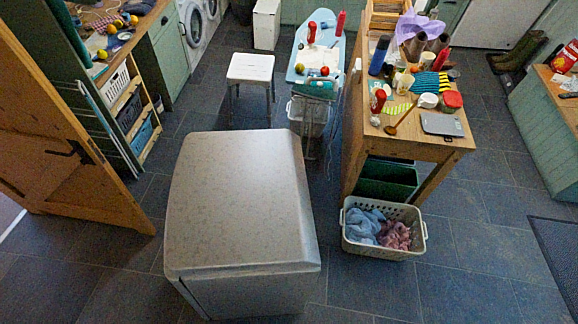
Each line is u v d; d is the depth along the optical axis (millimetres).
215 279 1219
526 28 3557
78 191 1889
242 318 1907
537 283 2100
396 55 2066
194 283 1240
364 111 1824
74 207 2065
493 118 3079
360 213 2146
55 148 1476
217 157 1464
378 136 1701
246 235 1220
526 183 2598
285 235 1223
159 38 2551
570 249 2247
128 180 2524
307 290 1466
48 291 1992
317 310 1944
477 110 3151
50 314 1912
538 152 2669
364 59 2158
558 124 2526
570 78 2669
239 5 3866
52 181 1797
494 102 3230
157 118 2730
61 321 1889
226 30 4027
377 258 2163
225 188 1356
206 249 1181
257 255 1170
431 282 2072
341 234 2268
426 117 1775
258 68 2599
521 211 2431
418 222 2084
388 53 2078
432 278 2089
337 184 2545
